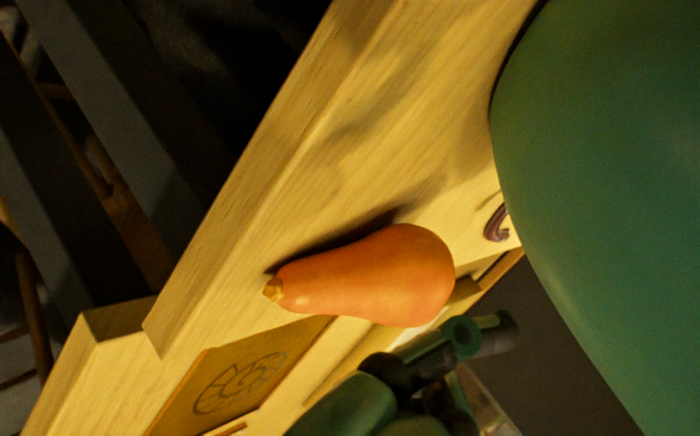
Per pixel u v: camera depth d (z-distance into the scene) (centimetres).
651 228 23.0
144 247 86.0
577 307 28.4
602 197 24.6
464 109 33.1
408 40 24.6
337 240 36.3
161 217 37.5
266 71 130.7
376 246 35.3
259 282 34.0
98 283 45.3
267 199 27.8
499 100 31.7
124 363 43.2
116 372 43.5
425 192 39.3
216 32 117.9
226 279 31.1
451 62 28.2
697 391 23.1
